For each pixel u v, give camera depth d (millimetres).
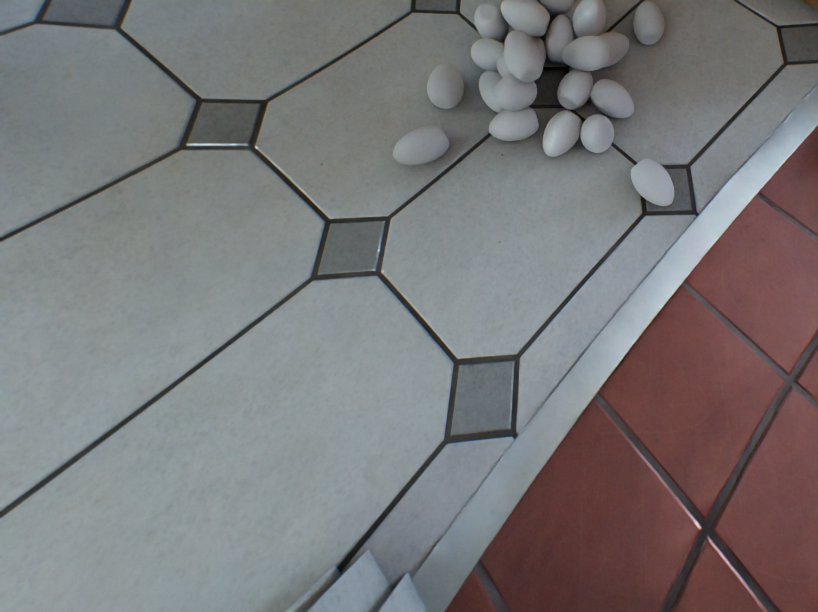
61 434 452
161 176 541
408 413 451
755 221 535
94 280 499
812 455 448
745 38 643
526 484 429
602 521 424
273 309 489
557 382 462
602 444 444
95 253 509
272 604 408
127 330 481
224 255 508
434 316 484
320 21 633
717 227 527
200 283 497
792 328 489
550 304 491
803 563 421
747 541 424
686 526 425
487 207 533
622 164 561
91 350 476
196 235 516
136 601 413
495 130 538
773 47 637
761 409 460
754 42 640
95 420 455
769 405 462
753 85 612
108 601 413
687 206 540
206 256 508
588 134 520
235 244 513
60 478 441
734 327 489
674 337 481
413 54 618
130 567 419
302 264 504
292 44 616
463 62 616
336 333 478
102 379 467
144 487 437
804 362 479
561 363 468
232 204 530
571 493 430
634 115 590
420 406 453
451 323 482
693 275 507
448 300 491
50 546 426
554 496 429
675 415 454
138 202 529
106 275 501
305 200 535
